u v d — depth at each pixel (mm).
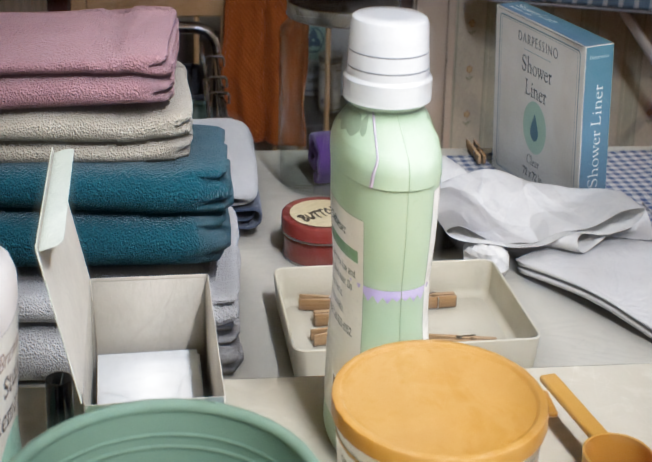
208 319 879
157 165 1060
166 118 1054
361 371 709
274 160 1630
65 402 689
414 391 691
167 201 1042
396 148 753
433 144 767
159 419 601
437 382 701
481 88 3159
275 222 1436
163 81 1042
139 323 898
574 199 1401
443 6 3063
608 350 1176
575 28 1457
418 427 656
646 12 2759
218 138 1152
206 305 902
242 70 3056
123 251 1045
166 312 900
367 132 763
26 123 1033
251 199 1374
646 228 1373
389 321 782
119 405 596
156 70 1037
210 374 869
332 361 829
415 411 671
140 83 1035
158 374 865
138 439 600
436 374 709
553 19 1498
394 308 779
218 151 1101
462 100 3161
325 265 1237
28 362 1059
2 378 634
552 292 1289
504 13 1559
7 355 638
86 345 803
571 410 845
